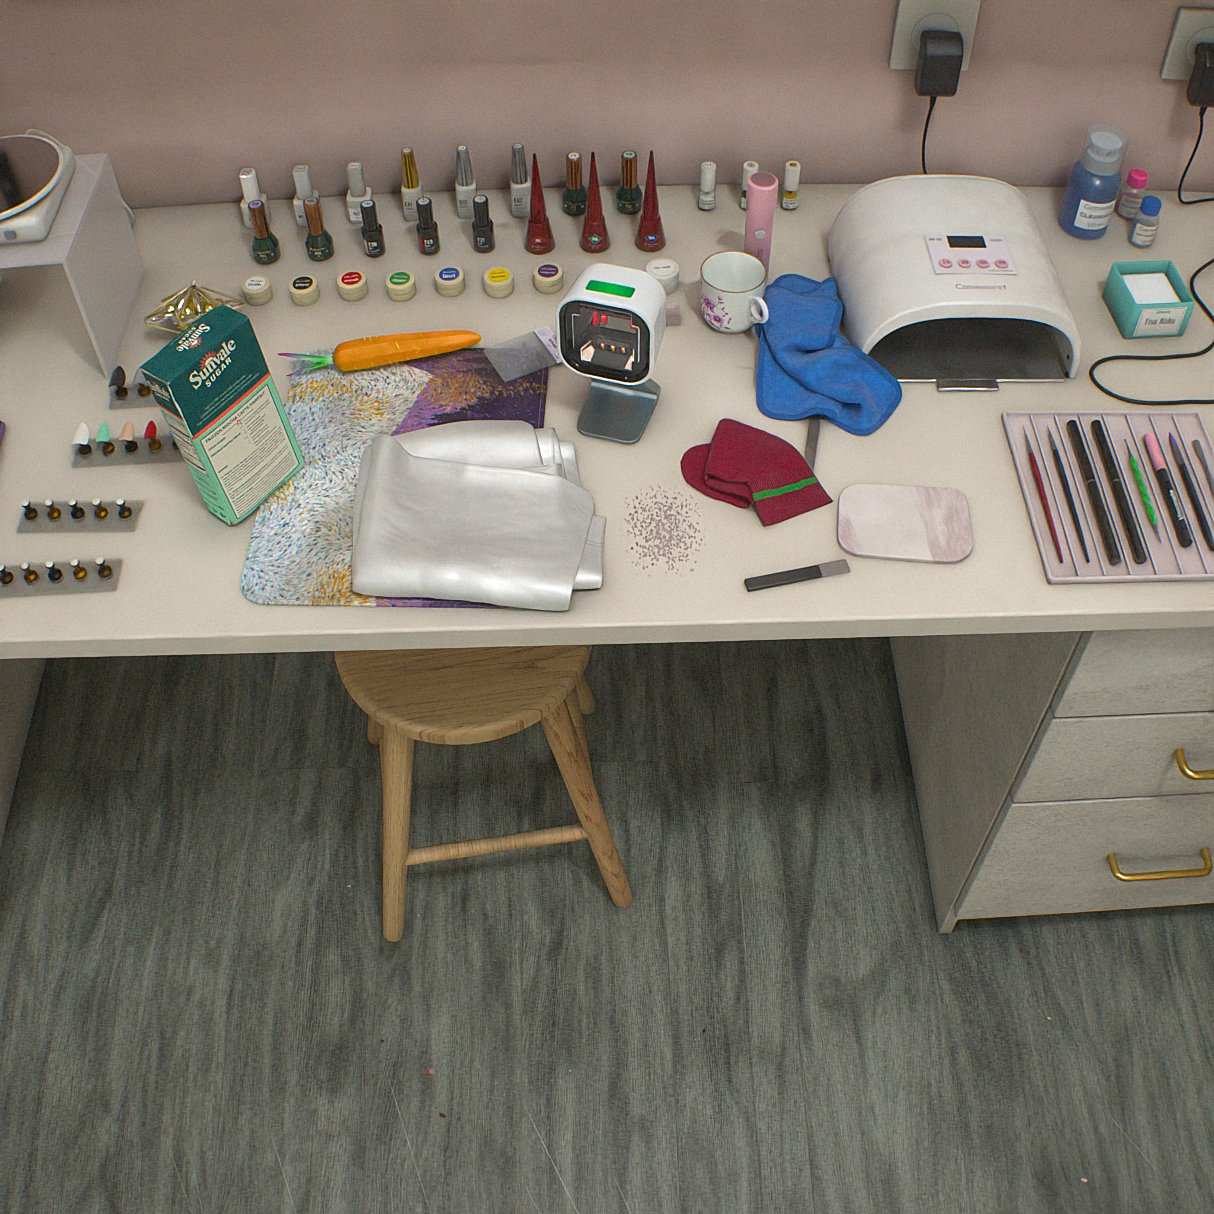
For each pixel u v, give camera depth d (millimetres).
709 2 1272
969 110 1376
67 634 1089
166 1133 1574
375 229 1351
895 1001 1679
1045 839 1482
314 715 1941
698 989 1692
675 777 1878
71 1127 1575
